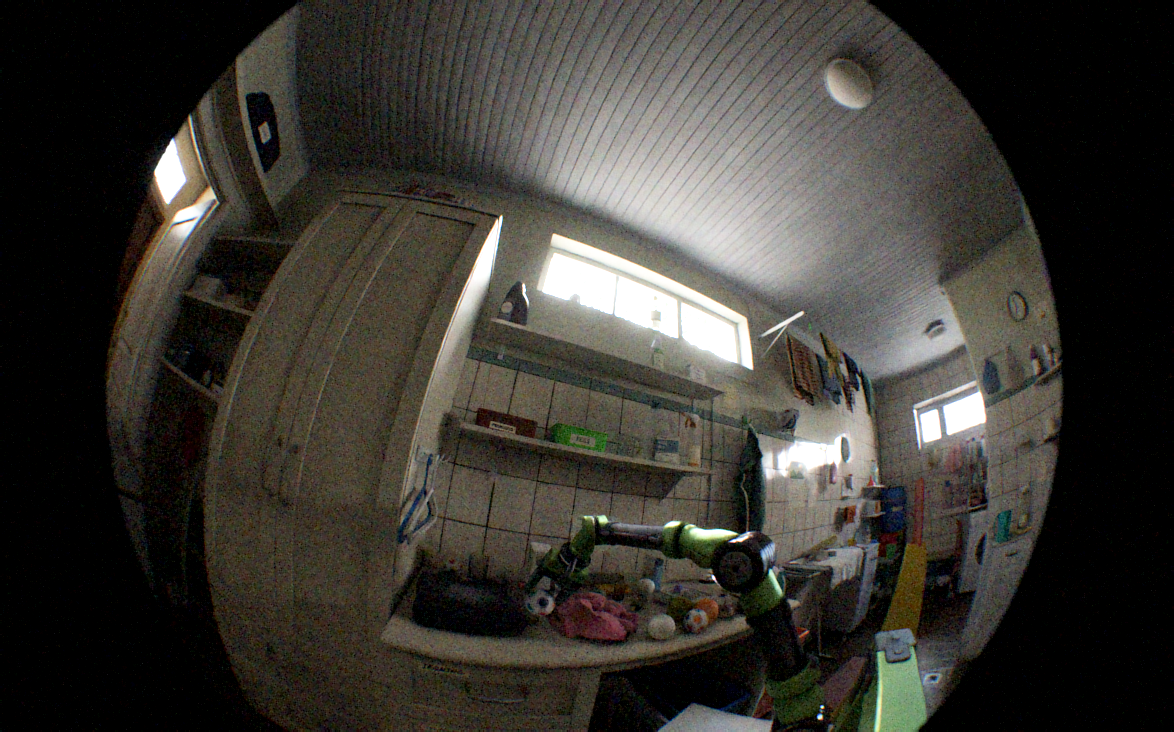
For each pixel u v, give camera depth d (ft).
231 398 1.221
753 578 0.864
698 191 4.099
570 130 3.398
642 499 3.872
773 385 5.710
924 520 4.886
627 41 1.876
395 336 2.007
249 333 1.412
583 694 1.352
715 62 1.892
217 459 1.013
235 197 1.593
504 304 3.661
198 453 1.484
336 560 1.350
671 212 4.661
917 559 1.386
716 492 4.338
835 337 6.739
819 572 3.334
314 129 2.384
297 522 1.300
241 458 1.180
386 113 2.699
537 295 4.258
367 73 1.786
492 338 3.738
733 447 4.738
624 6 1.327
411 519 2.033
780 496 4.880
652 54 2.017
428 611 1.434
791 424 5.155
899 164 1.761
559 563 1.727
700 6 1.082
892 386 7.978
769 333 5.738
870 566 4.256
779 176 3.297
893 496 6.162
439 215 2.430
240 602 0.674
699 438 4.518
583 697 1.341
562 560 1.729
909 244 2.976
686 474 3.900
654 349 4.376
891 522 5.842
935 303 3.720
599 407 4.063
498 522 3.160
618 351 4.453
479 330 3.785
